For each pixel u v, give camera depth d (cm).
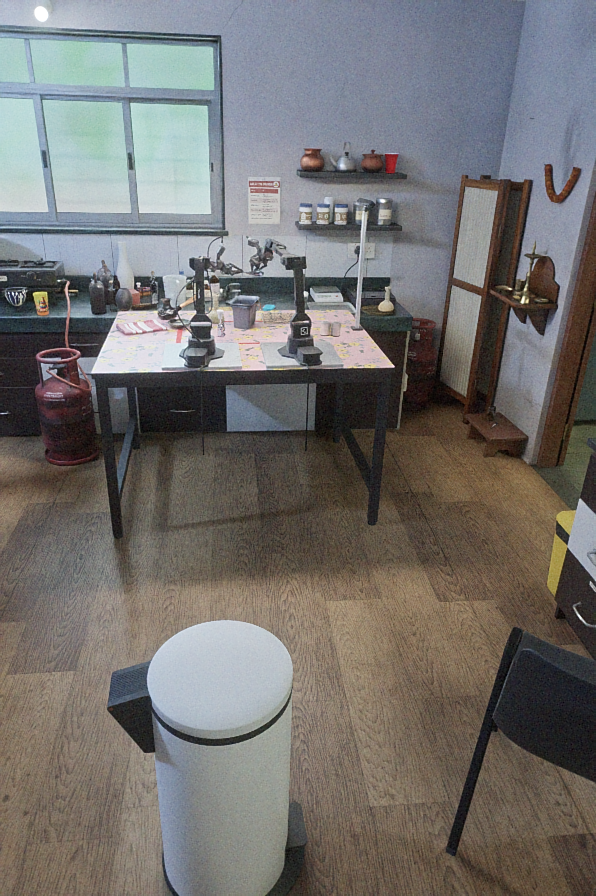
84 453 393.7
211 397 422.3
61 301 422.6
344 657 251.9
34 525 329.9
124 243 427.9
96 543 316.9
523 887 176.9
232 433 436.1
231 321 363.4
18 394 408.9
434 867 181.0
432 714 228.3
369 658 251.7
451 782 204.6
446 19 399.8
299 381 296.6
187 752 142.8
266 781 152.0
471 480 384.5
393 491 370.2
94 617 269.1
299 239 448.3
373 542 323.4
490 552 318.1
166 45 404.5
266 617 271.5
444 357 475.6
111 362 294.7
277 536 326.1
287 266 295.6
